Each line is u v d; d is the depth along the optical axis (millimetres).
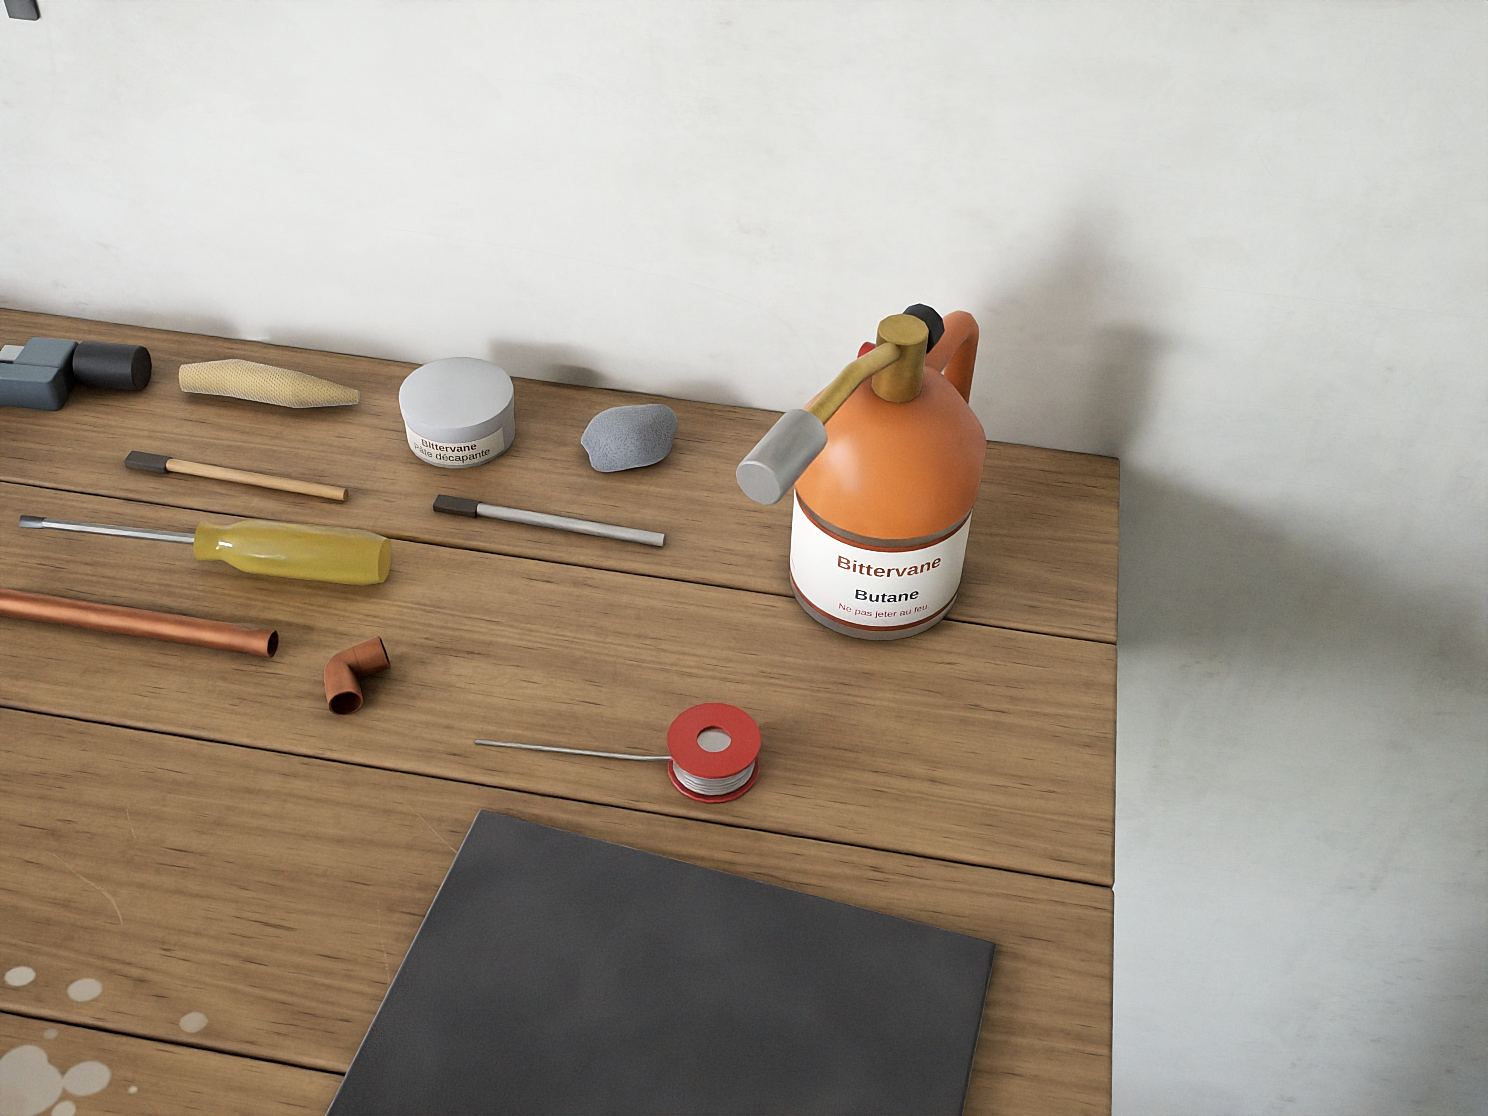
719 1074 632
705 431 925
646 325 915
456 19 802
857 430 738
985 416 918
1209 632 1006
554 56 807
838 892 702
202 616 809
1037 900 702
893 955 673
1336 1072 1336
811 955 672
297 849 710
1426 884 1143
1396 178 772
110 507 865
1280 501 923
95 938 675
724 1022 649
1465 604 953
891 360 713
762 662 798
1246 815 1124
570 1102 622
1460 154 758
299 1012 653
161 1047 640
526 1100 622
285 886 696
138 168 901
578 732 762
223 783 735
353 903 691
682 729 738
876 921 685
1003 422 919
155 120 877
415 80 830
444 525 862
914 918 693
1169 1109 1426
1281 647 1004
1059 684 793
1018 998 667
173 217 921
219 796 730
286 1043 643
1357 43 730
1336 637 990
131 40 844
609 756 751
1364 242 799
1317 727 1049
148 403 929
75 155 903
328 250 918
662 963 667
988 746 763
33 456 893
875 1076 633
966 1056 641
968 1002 658
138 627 789
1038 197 814
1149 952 1262
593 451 895
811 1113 622
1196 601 990
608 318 917
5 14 846
